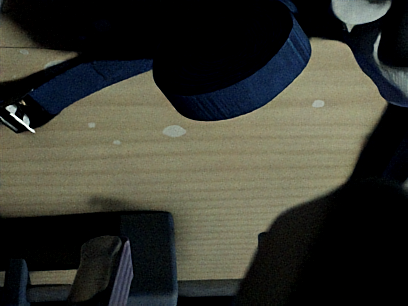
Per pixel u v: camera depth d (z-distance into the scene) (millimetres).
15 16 380
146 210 550
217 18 377
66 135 467
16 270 511
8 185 509
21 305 497
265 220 575
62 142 473
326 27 404
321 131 483
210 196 540
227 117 364
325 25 402
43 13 380
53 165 493
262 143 490
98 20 386
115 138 473
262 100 356
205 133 476
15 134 462
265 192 541
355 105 463
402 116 476
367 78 442
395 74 370
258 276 54
